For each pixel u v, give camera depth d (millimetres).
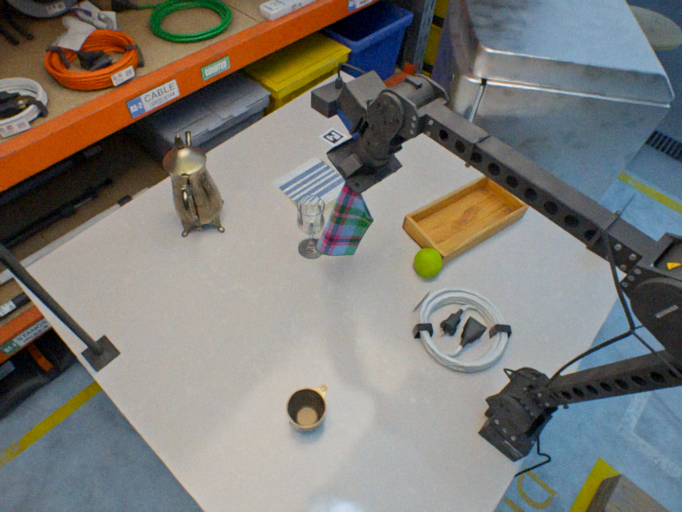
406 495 800
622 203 2258
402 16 1938
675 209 2249
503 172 521
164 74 1186
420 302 1011
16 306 1324
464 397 909
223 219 1160
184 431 851
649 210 2237
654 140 2686
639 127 1352
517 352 971
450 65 1437
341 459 832
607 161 1475
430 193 1241
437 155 1333
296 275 1067
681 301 399
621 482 1377
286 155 1309
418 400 903
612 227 458
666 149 2529
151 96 1176
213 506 778
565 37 1309
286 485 803
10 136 1025
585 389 603
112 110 1119
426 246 1098
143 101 1167
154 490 1428
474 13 1370
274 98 1629
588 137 1411
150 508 1397
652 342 1802
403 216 1188
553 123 1389
